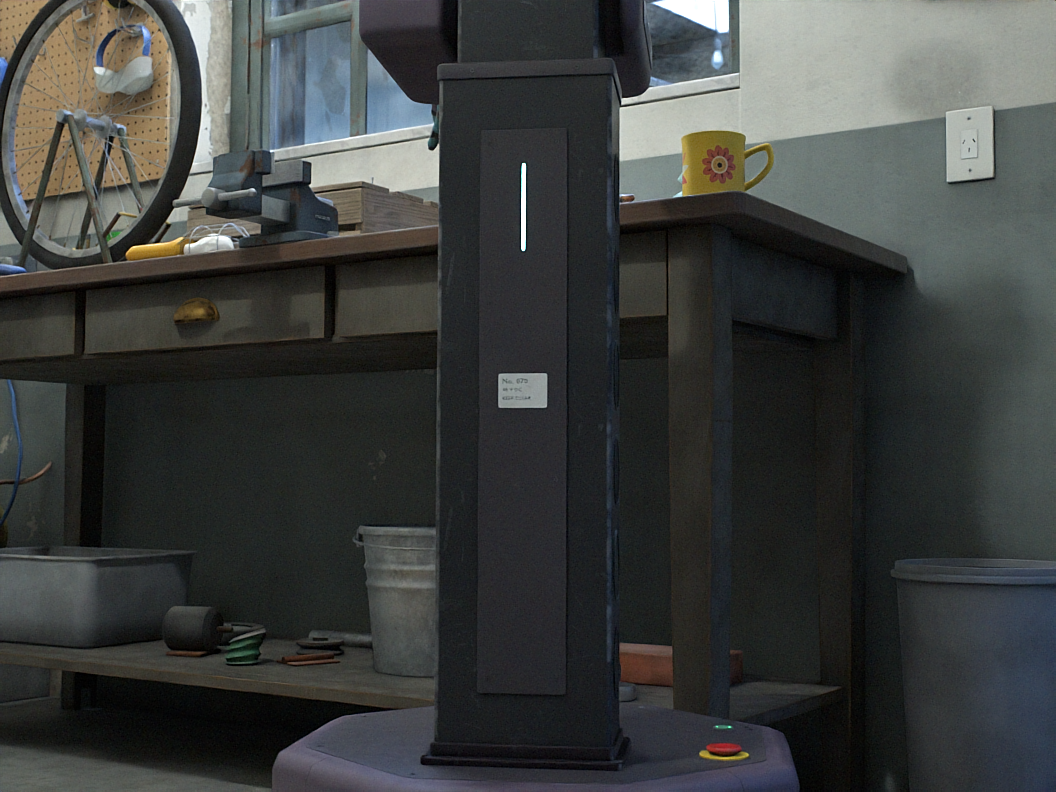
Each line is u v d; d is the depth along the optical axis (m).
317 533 3.014
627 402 2.621
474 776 1.288
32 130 3.572
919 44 2.358
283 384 3.090
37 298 2.622
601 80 1.367
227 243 2.533
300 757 1.396
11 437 3.585
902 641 2.091
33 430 3.539
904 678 2.090
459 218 1.377
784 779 1.344
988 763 1.970
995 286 2.266
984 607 1.974
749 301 2.018
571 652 1.337
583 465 1.346
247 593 3.115
